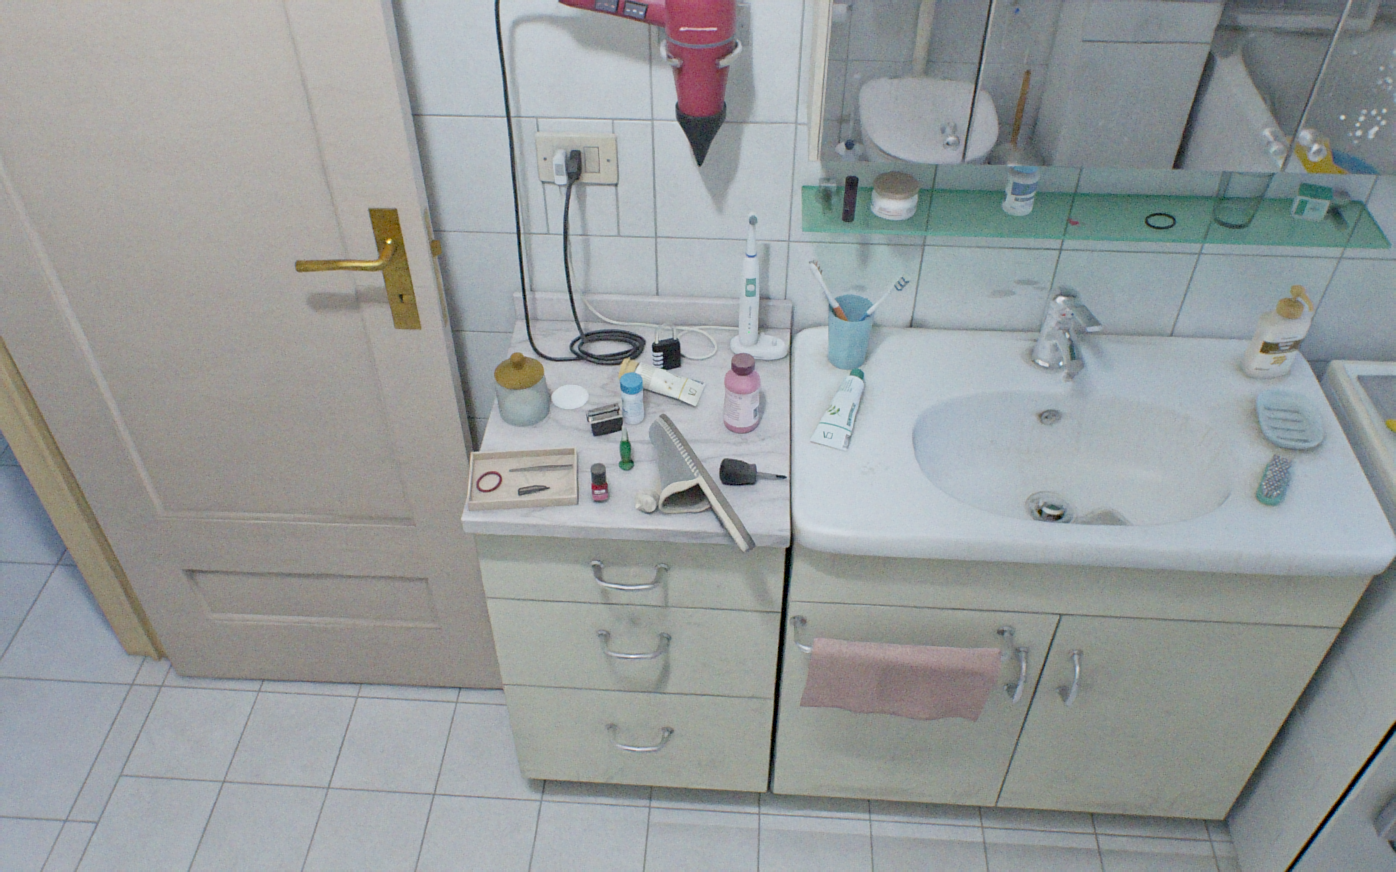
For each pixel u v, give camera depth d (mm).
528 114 1689
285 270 1709
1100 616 1707
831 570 1677
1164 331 1872
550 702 1962
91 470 2008
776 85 1631
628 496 1634
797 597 1725
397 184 1582
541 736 2036
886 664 1709
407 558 2124
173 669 2449
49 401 1900
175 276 1728
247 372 1851
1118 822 2171
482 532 1621
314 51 1456
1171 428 1775
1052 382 1799
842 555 1653
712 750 2027
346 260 1604
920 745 1970
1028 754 1965
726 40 1479
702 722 1970
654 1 1470
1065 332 1730
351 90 1490
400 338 1768
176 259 1706
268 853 2148
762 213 1775
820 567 1675
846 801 2209
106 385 1885
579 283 1890
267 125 1547
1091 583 1656
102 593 2332
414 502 2019
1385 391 1762
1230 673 1775
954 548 1574
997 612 1716
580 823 2183
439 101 1685
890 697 1770
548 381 1816
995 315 1874
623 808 2204
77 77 1514
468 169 1759
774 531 1583
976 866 2112
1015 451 1854
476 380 2051
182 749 2309
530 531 1613
